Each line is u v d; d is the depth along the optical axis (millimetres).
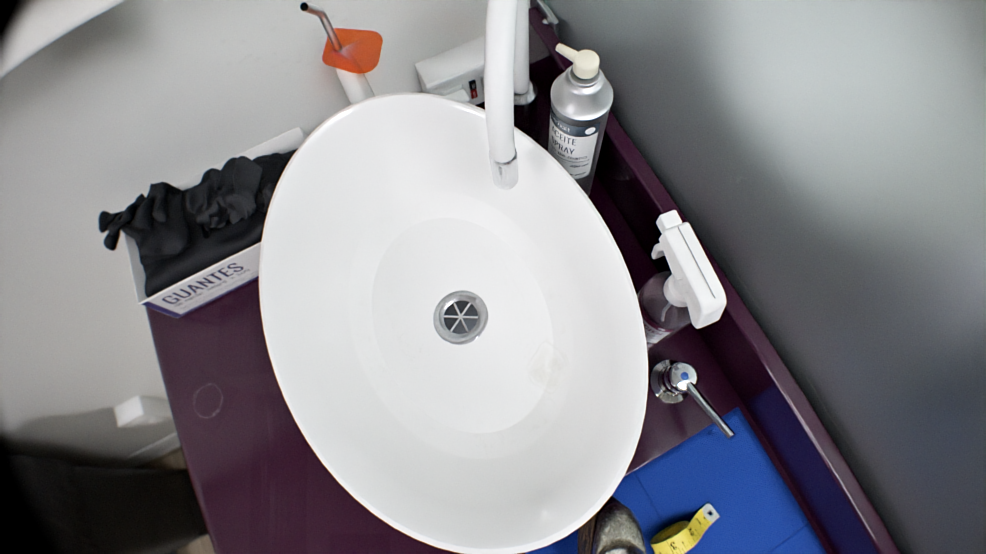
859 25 246
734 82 362
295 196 491
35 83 370
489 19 346
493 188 561
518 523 387
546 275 556
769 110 342
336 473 391
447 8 557
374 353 531
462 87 621
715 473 514
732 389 546
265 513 496
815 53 282
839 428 430
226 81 490
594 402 460
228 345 559
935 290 274
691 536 462
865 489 428
